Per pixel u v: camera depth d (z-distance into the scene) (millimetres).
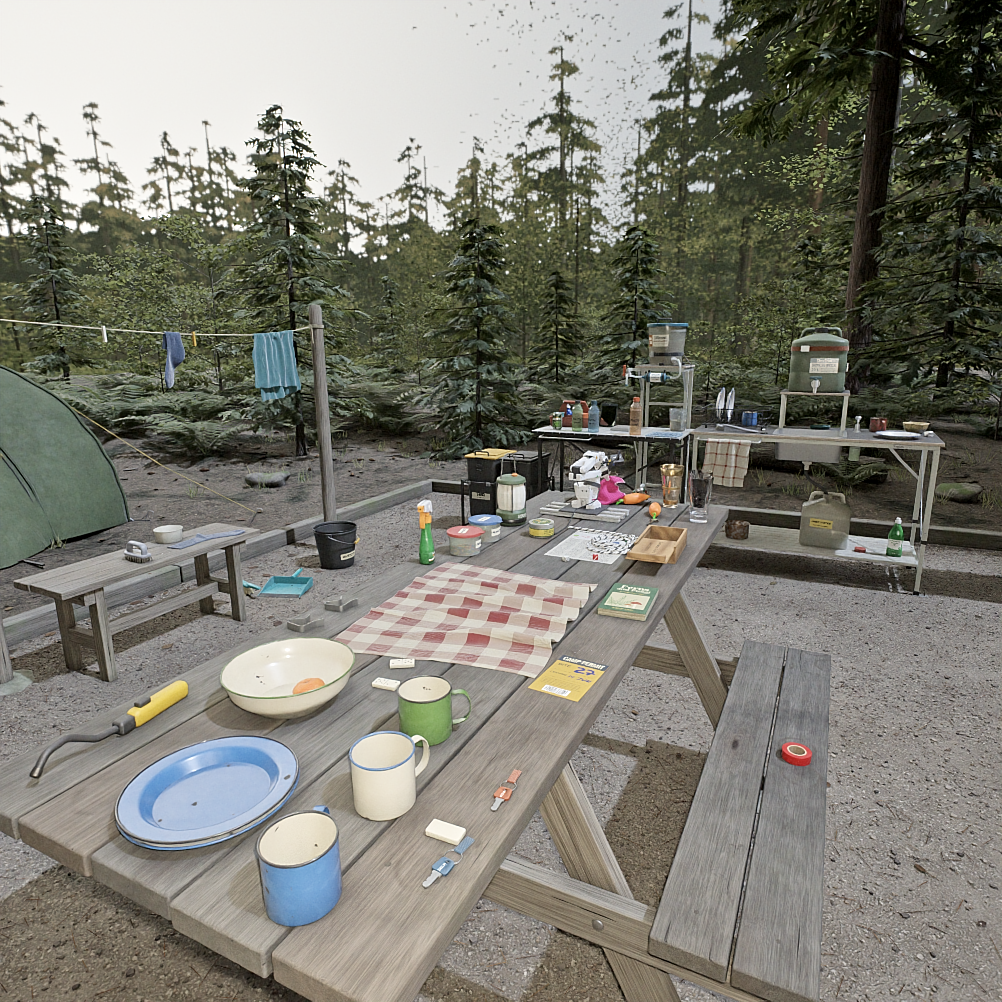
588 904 1175
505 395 8548
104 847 834
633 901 1170
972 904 1641
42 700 2632
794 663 1953
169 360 3296
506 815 884
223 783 938
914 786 2079
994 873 1736
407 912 734
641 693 2647
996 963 1485
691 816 1324
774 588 3768
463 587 1714
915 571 4020
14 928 1596
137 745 1048
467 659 1323
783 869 1189
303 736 1068
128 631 3269
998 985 1434
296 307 7361
